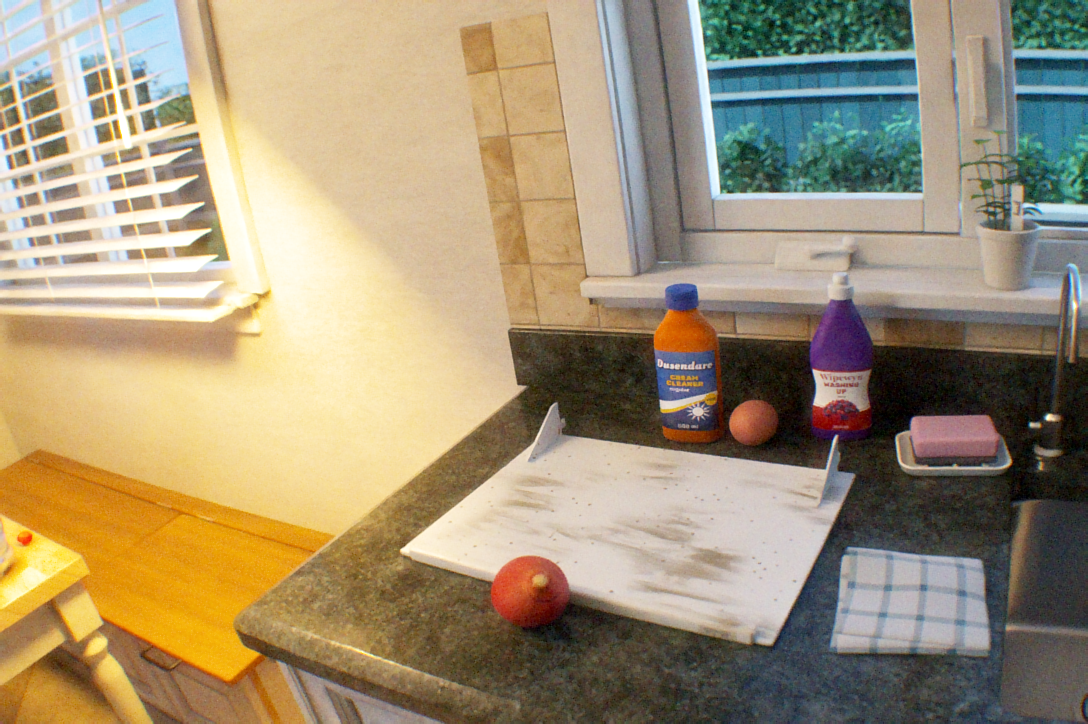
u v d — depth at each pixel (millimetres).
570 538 856
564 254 1174
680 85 1070
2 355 2357
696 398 1005
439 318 1352
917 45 897
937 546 745
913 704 560
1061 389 890
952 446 852
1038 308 849
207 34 1323
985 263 891
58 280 2039
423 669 694
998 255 865
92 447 2241
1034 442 891
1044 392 903
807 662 632
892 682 588
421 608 783
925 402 990
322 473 1690
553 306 1220
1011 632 900
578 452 1043
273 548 1736
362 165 1296
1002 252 859
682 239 1154
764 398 1103
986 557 711
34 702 1868
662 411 1040
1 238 1832
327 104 1278
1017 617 903
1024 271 862
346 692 795
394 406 1493
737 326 1090
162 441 1990
